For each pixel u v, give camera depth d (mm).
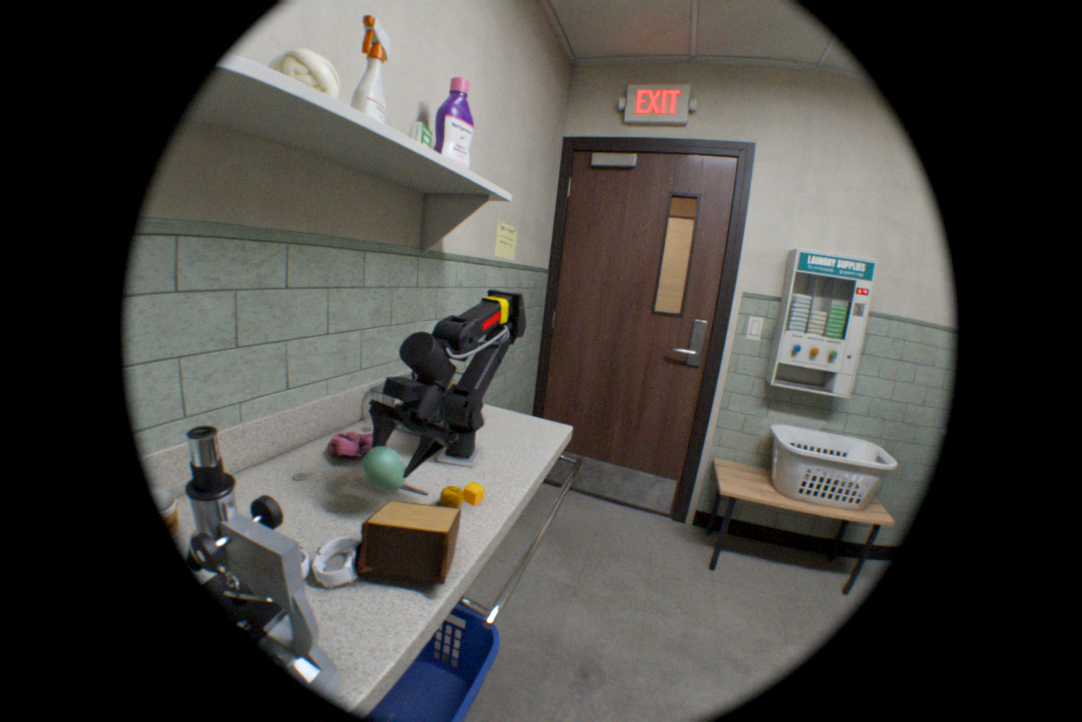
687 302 1916
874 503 1513
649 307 1986
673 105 1768
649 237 1943
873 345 1615
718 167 1783
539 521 1949
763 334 1797
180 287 489
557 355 2202
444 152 881
